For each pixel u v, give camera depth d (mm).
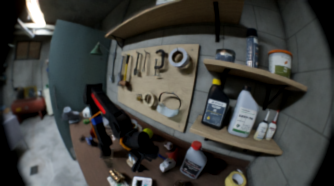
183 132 609
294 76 156
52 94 481
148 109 733
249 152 363
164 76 618
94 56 927
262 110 328
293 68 159
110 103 304
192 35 497
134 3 767
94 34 803
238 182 261
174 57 522
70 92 712
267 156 235
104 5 928
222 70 358
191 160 344
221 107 350
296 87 114
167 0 366
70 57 617
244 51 353
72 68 681
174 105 601
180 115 585
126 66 754
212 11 315
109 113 266
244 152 383
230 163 415
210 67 361
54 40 353
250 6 245
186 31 513
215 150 492
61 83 580
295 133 109
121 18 926
